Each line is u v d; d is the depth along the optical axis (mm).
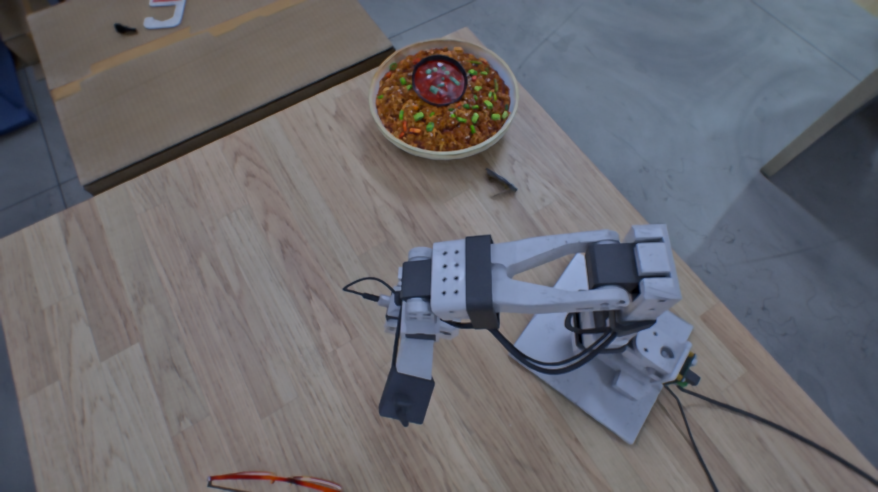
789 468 466
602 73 1895
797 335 1419
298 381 504
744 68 1905
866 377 1364
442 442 477
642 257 282
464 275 309
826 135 1659
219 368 510
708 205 1621
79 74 690
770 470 465
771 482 460
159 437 480
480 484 460
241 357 516
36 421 487
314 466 468
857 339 1413
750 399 495
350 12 749
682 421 485
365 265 564
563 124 1779
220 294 548
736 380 504
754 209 1613
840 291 1481
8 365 1385
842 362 1383
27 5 1895
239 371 509
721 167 1691
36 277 558
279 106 685
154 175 622
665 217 1600
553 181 616
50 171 1690
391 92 607
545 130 654
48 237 582
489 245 312
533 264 323
